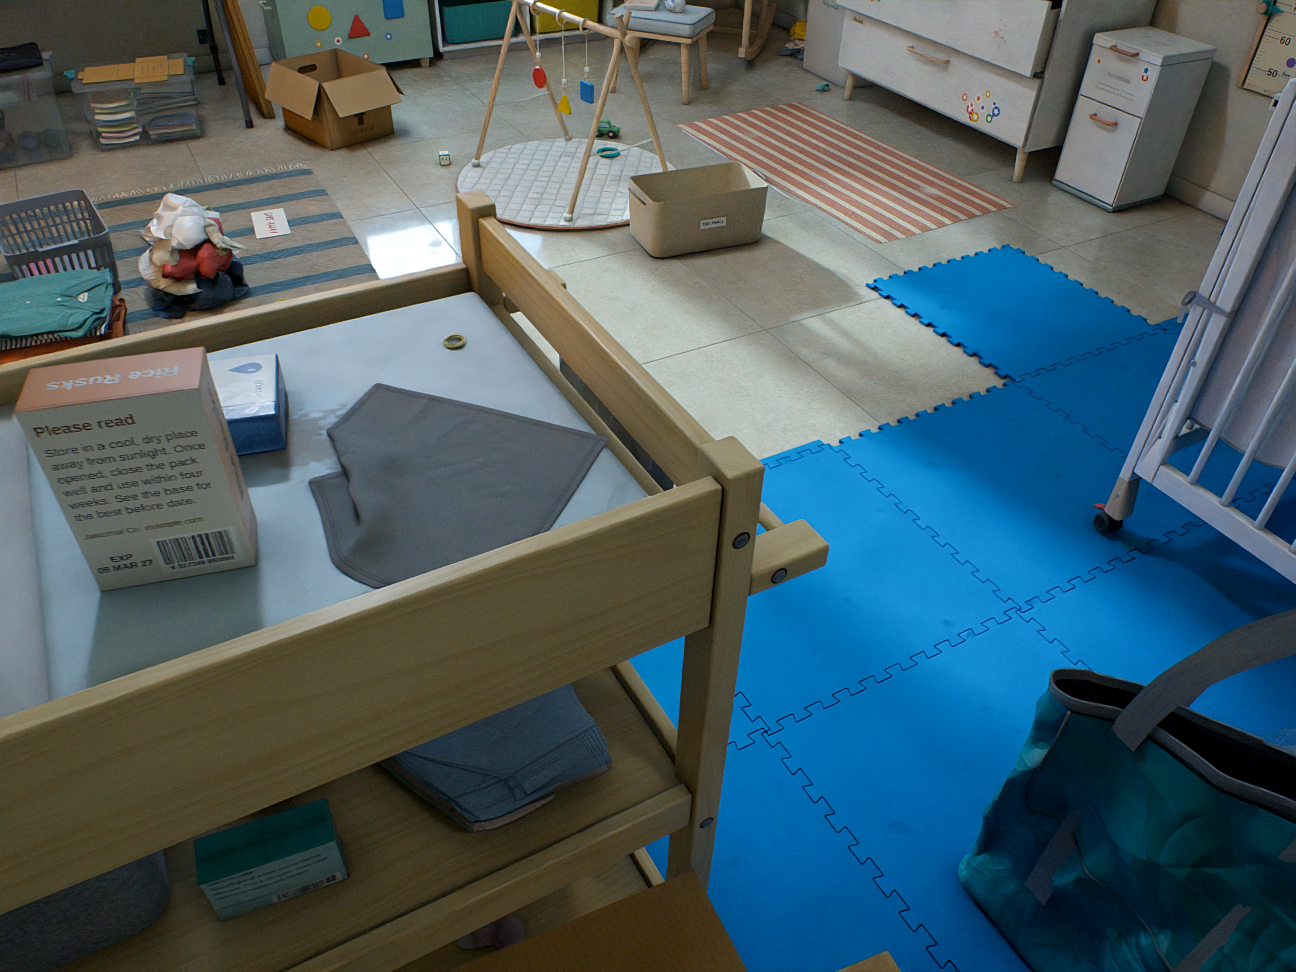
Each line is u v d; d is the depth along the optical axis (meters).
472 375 0.948
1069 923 1.273
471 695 0.704
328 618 0.599
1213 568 1.969
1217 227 3.310
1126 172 3.276
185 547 0.709
